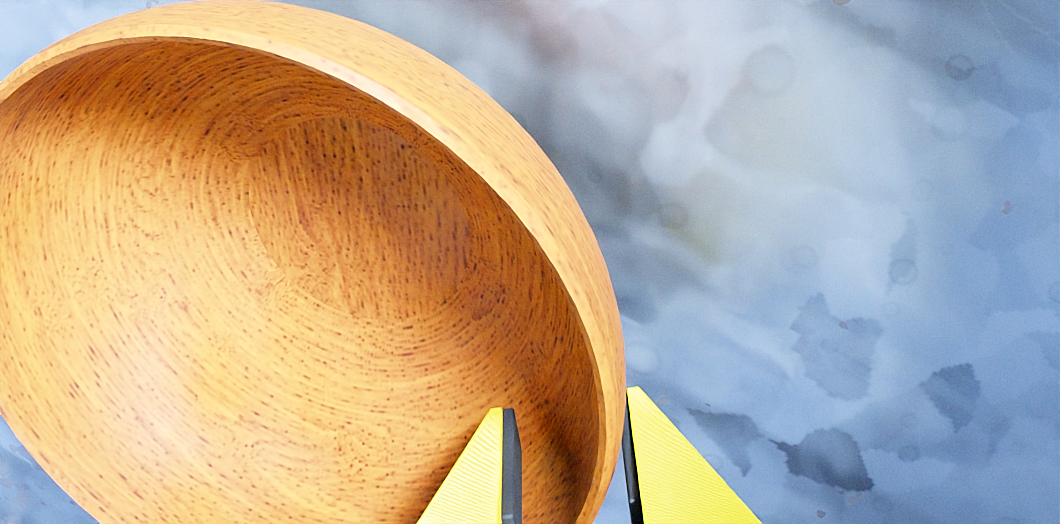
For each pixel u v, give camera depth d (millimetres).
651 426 223
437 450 264
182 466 277
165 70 247
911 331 231
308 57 195
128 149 263
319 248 271
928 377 233
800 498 258
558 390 239
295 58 195
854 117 218
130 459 275
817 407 247
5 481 370
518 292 248
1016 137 206
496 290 253
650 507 202
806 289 237
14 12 288
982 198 214
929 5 203
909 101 212
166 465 276
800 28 215
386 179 256
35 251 266
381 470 269
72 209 267
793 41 217
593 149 243
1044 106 201
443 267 260
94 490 269
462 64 247
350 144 256
